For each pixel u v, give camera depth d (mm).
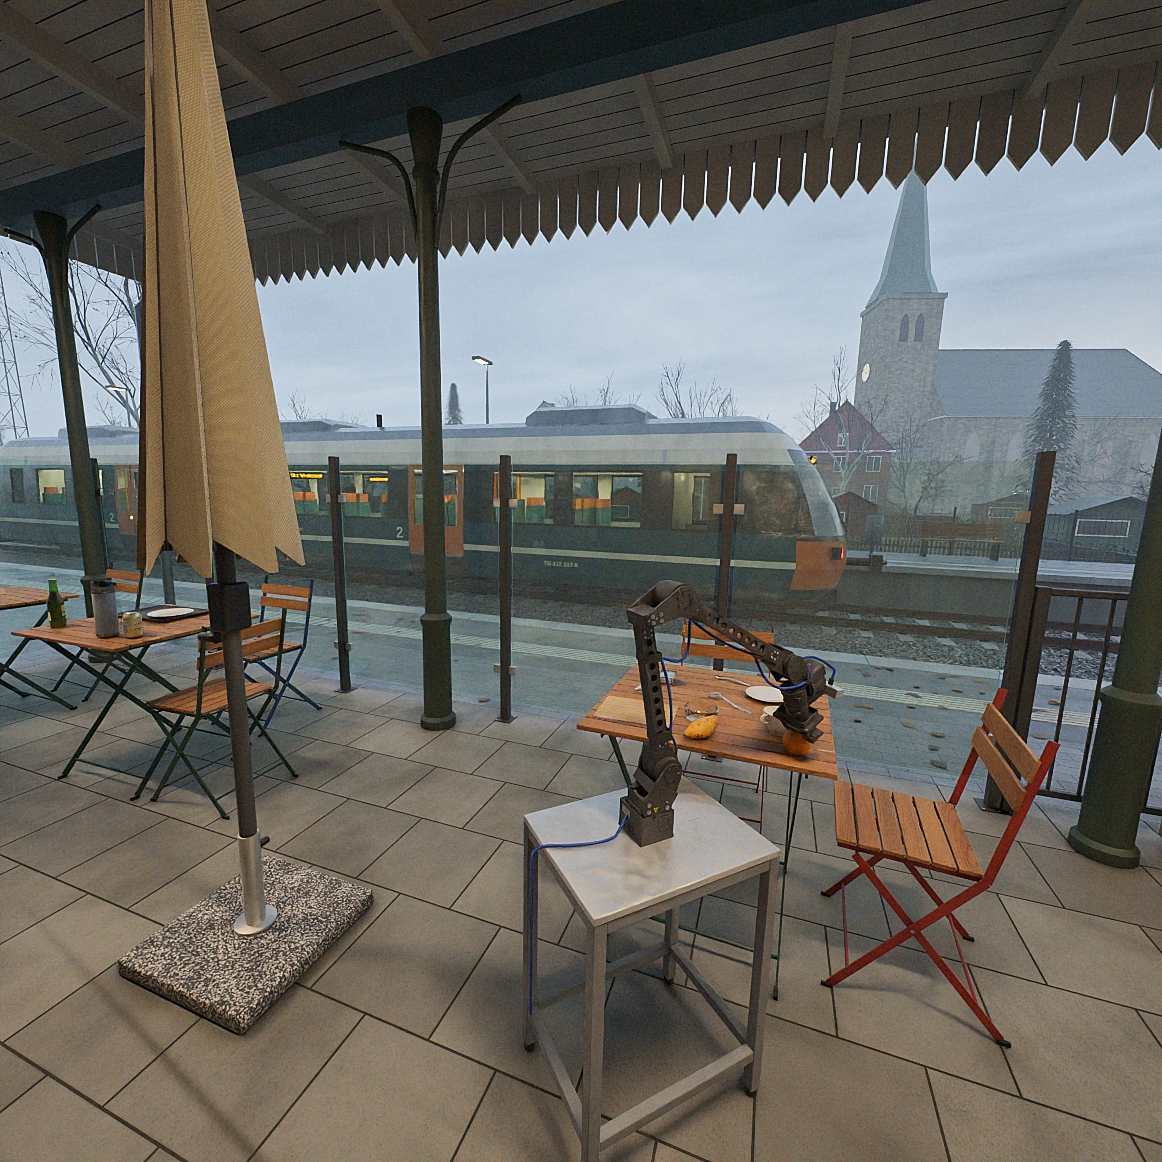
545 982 1565
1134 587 2040
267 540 1425
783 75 2821
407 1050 1368
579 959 1645
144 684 3847
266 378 1465
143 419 1394
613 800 1355
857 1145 1185
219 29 2601
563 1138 1188
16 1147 1152
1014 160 2887
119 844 2130
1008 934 1772
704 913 1836
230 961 1551
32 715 3297
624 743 3079
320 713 3409
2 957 1613
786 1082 1310
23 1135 1174
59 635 2410
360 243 4359
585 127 3247
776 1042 1406
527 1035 1359
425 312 2867
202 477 1318
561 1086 1170
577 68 2423
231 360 1355
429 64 2645
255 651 2452
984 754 1560
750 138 3285
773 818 2387
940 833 1550
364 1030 1416
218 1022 1417
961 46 2614
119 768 2701
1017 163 2884
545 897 1894
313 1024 1429
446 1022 1442
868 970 1626
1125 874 2070
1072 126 2788
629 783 1885
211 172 1308
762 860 1156
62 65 2796
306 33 2682
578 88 2542
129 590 3778
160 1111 1224
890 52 2662
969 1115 1247
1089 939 1758
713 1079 1198
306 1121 1210
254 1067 1321
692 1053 1374
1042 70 2626
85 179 3586
